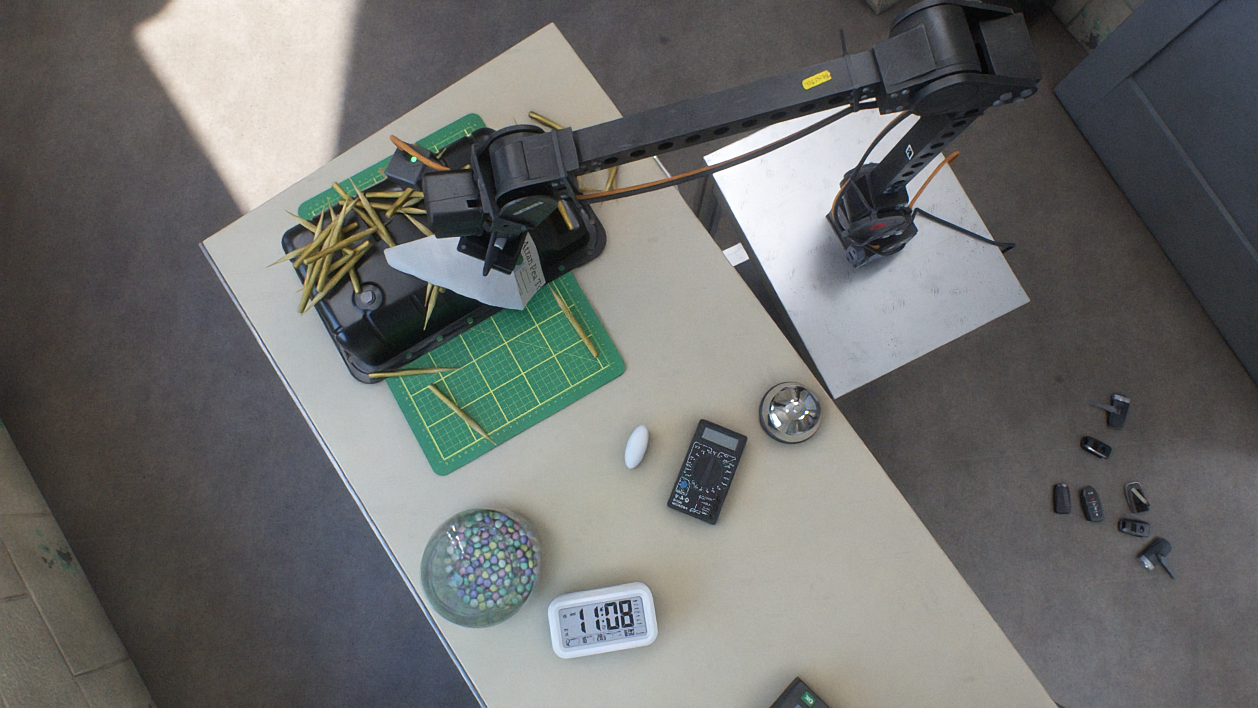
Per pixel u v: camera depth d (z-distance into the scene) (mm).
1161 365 2053
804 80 744
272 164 2180
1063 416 2033
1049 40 2217
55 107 2217
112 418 2062
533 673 1068
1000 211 2131
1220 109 1762
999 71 753
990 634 1069
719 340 1144
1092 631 1941
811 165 1297
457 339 1147
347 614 1969
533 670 1068
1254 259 1855
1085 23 2153
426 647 1953
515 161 767
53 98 2222
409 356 1143
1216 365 2052
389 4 2261
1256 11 1585
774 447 1117
